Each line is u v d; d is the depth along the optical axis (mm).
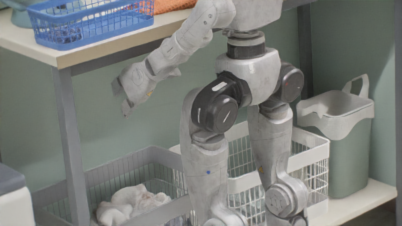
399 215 3146
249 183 2795
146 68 2305
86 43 2239
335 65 3298
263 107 2553
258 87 2387
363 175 3127
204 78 3091
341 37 3241
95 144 2890
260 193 3015
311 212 2977
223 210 2479
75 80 2797
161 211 2579
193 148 2405
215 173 2427
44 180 2809
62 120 2273
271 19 2369
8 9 2572
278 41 3252
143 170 3023
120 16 2278
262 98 2414
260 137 2587
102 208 2688
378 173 3288
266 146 2586
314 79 3392
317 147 2914
